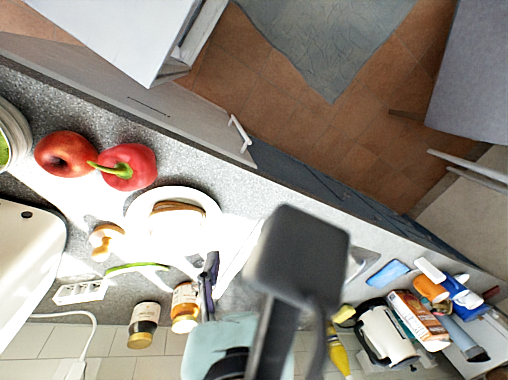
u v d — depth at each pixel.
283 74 1.163
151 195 0.386
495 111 0.878
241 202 0.462
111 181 0.308
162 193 0.390
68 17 0.226
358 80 1.278
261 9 0.987
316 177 1.129
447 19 1.203
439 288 0.817
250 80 1.142
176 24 0.249
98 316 0.560
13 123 0.253
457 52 0.952
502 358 1.049
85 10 0.226
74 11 0.224
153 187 0.395
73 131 0.317
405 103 1.439
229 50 1.047
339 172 1.638
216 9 0.840
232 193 0.444
